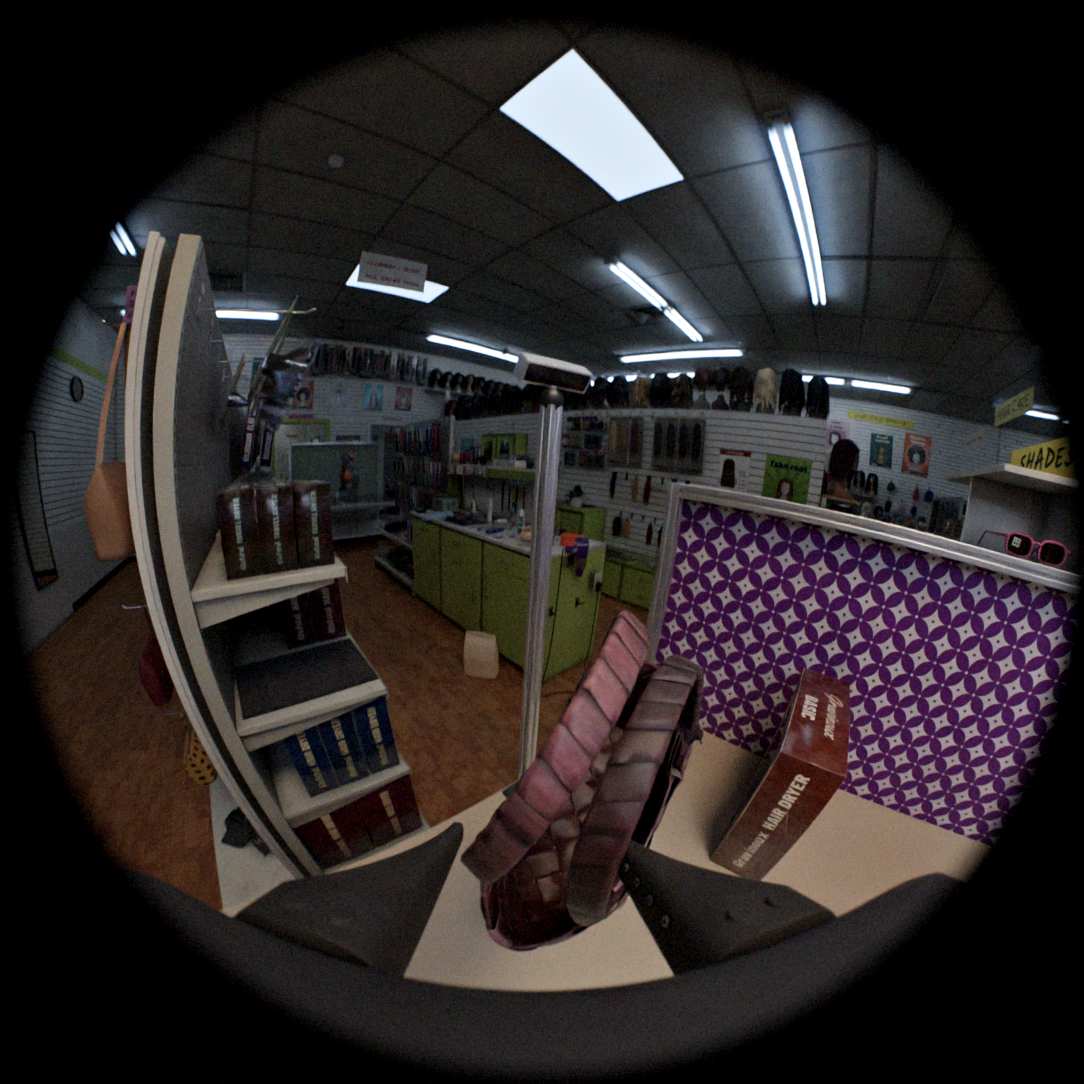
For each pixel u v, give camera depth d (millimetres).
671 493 712
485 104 918
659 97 794
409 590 3565
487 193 1775
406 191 1642
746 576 638
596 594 2459
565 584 2174
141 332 257
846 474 2099
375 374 5595
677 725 175
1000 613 262
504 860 67
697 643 733
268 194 1239
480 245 2547
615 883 110
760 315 3161
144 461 335
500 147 1283
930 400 3350
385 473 8109
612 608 3572
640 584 3527
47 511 1241
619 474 4043
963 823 252
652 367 6331
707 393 7276
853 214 1122
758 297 2770
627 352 5657
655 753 76
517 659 2291
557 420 388
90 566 1959
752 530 619
